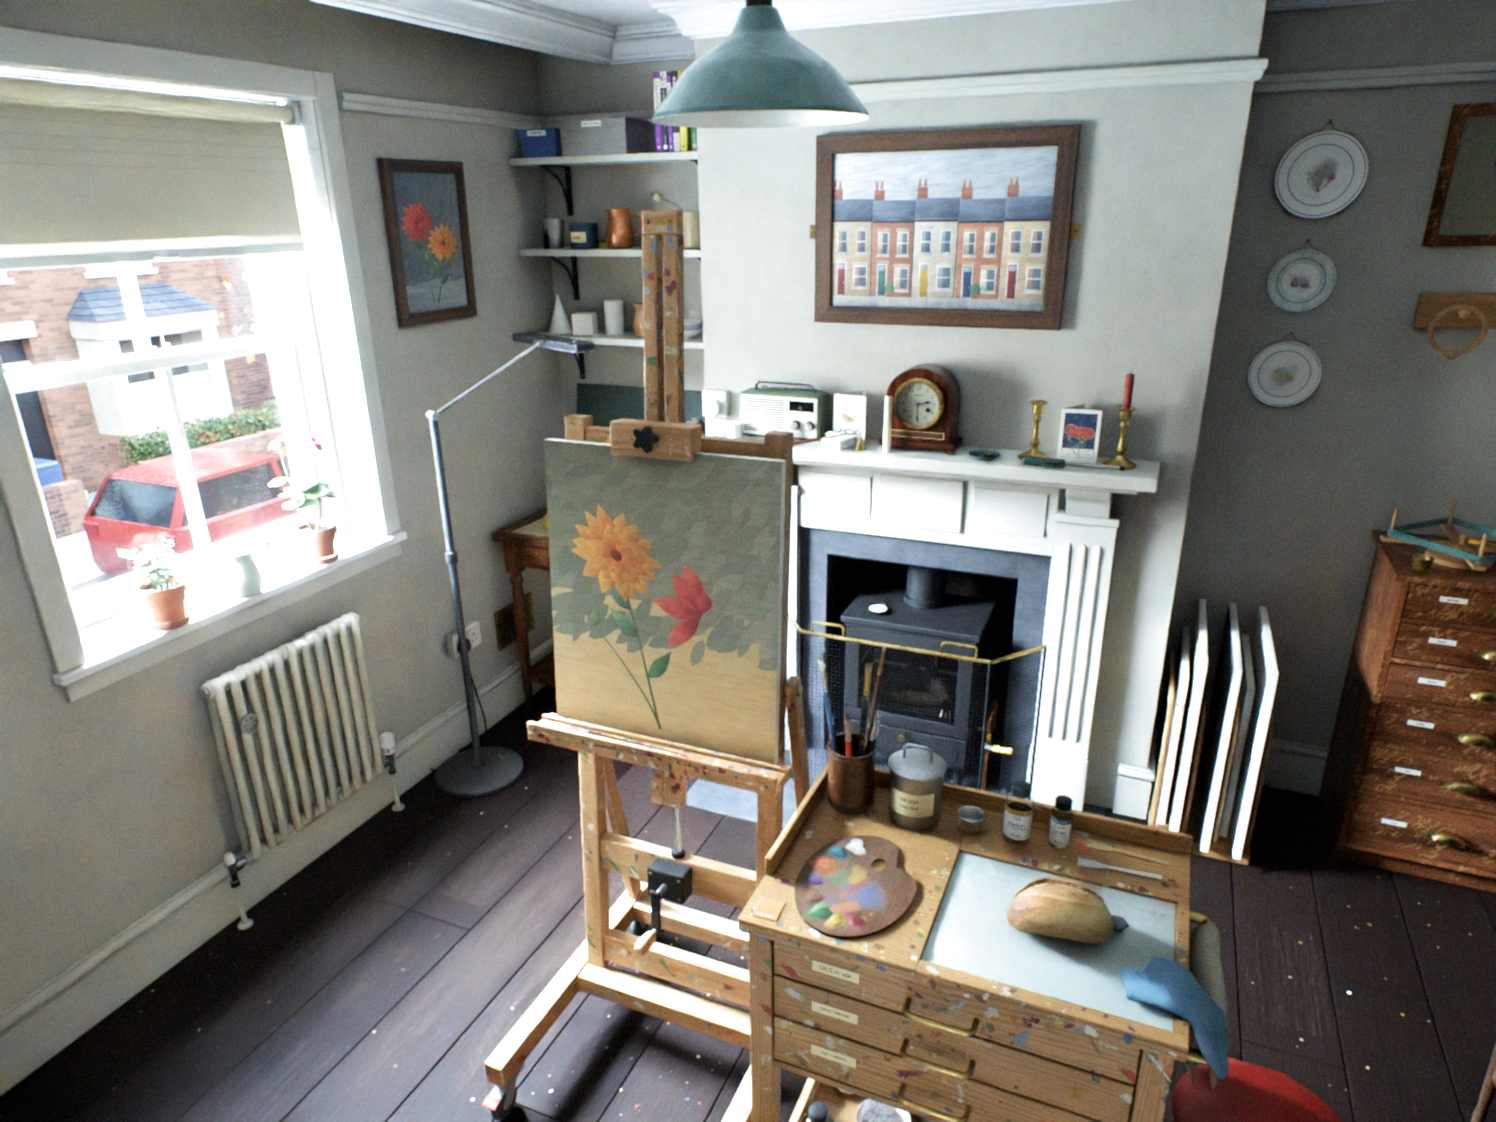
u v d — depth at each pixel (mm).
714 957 2513
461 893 2763
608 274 3572
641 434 1731
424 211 2990
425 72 2944
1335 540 2897
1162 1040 1267
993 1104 1433
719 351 3116
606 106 3359
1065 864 1606
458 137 3111
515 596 3575
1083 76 2438
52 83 2042
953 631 3000
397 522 3056
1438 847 2685
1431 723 2586
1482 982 2396
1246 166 2675
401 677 3194
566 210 3554
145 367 2413
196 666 2486
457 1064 2210
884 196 2735
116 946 2357
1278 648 3066
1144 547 2787
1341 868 2810
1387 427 2747
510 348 3495
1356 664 2871
